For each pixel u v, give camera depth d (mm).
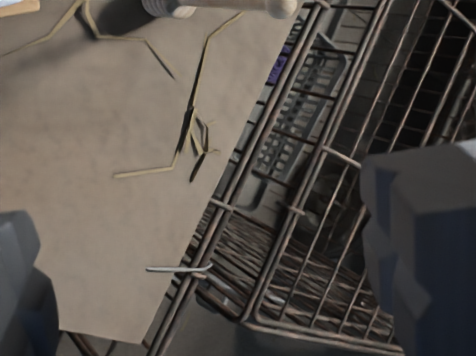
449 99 1228
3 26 279
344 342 549
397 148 1692
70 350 1265
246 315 466
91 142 319
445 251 52
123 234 345
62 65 299
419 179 57
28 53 288
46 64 295
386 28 1542
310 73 1304
